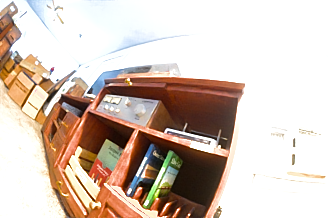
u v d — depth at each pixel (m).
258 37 1.076
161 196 0.335
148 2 1.444
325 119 0.275
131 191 0.314
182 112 0.579
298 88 0.561
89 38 2.759
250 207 0.410
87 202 0.355
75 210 0.294
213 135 0.671
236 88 0.314
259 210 0.366
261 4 0.682
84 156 0.616
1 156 0.222
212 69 1.107
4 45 0.521
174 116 0.622
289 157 0.397
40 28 2.464
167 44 1.830
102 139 0.769
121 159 0.370
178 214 0.266
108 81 0.695
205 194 0.518
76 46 3.333
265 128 0.598
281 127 0.553
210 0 1.059
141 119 0.472
